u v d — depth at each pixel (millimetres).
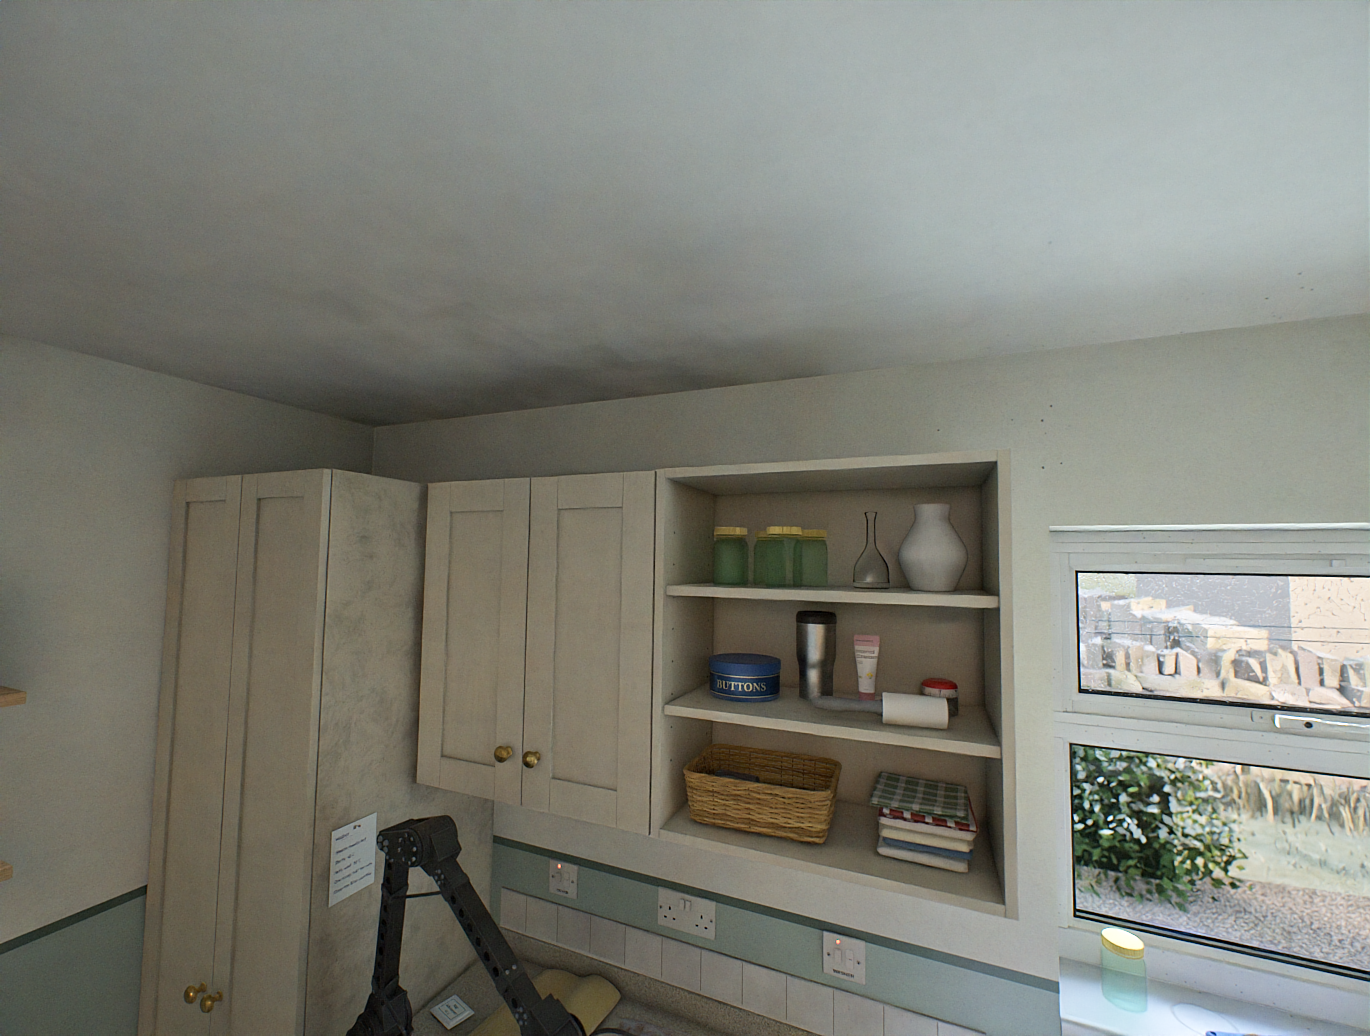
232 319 1067
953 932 1156
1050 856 1098
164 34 486
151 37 489
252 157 634
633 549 1149
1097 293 914
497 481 1300
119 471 1316
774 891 1303
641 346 1168
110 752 1296
